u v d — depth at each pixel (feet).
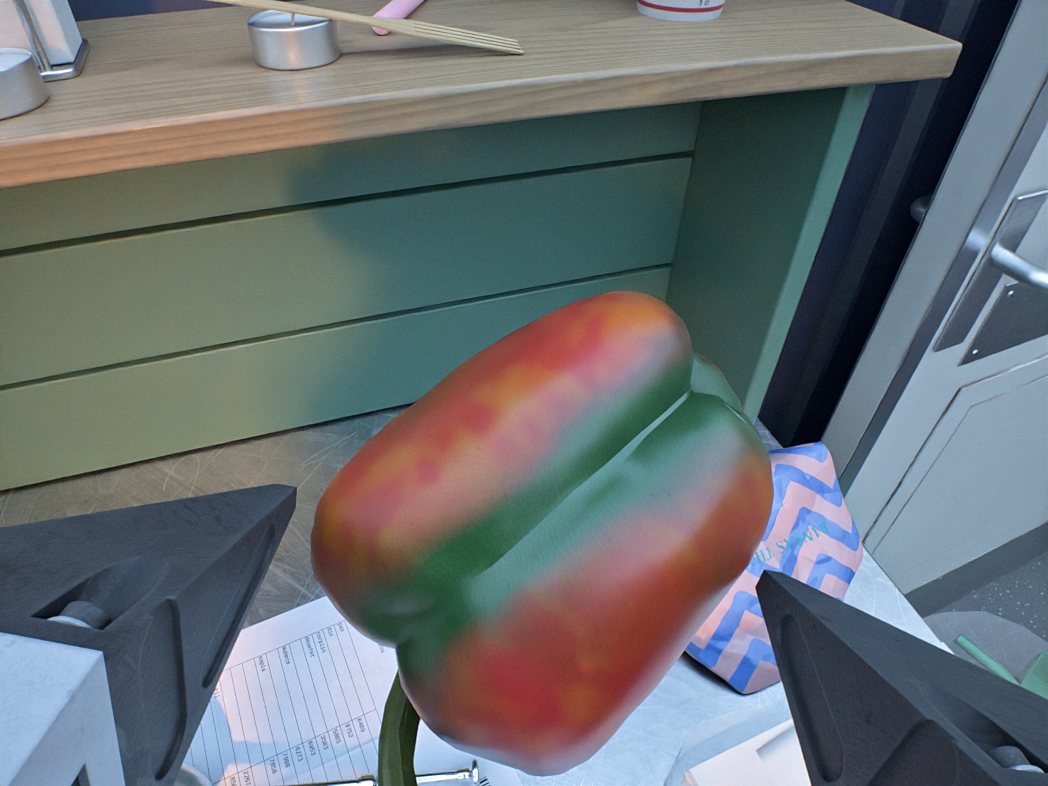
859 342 2.673
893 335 1.997
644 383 0.363
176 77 0.903
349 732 1.254
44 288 1.366
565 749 0.359
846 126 1.195
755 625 1.320
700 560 0.354
